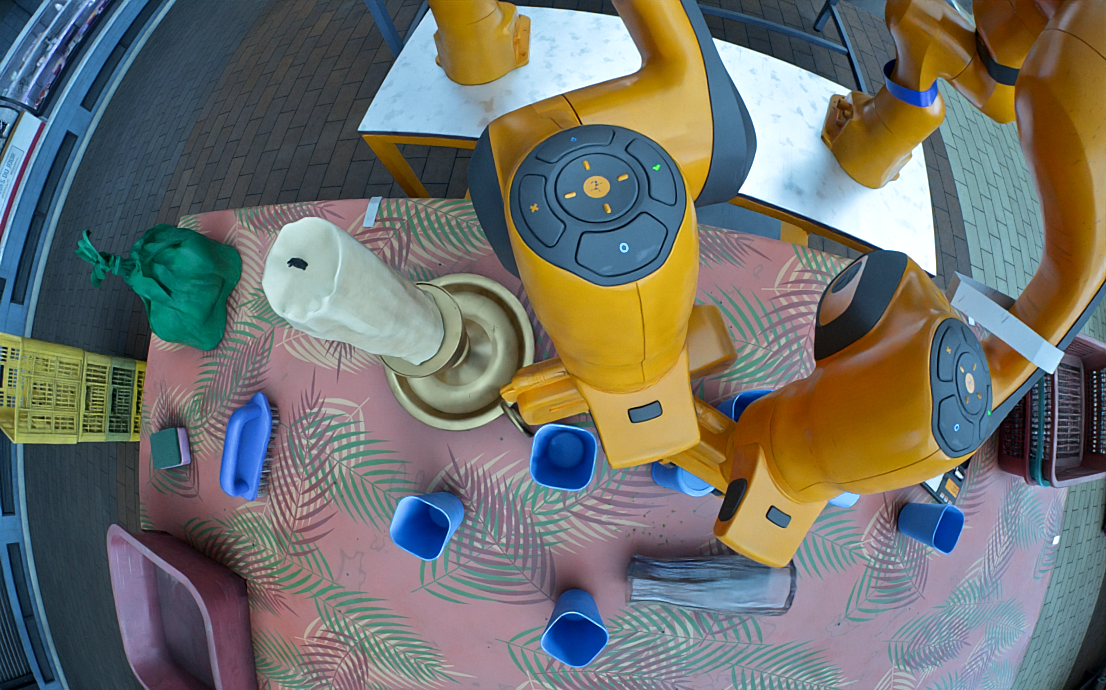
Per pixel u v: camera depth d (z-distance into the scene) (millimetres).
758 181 615
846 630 475
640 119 204
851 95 556
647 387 270
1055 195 114
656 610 501
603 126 160
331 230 200
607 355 208
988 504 470
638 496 517
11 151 1065
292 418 554
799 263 531
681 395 269
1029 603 427
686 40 182
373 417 546
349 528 534
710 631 493
